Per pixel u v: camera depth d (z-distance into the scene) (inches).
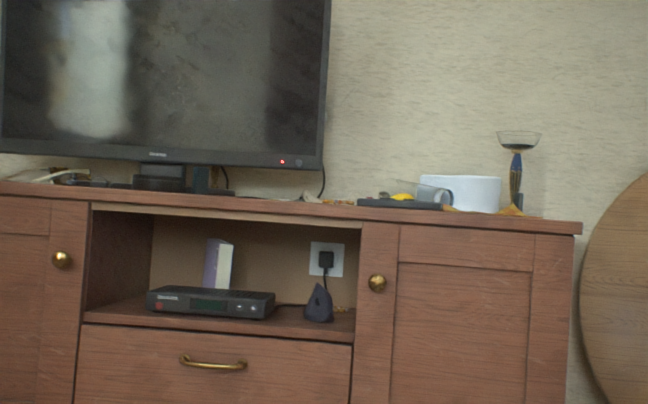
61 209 58.87
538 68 73.31
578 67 73.03
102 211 61.46
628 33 72.71
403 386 57.08
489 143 73.61
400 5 74.36
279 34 65.86
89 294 60.11
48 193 58.75
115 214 64.40
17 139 67.81
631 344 66.99
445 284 56.89
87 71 67.26
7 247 59.49
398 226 56.87
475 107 73.74
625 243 69.15
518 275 56.48
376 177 74.43
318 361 57.27
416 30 74.23
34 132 67.66
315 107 65.62
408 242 56.81
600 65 72.88
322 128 65.64
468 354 56.73
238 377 57.73
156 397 58.20
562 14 73.18
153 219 74.87
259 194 75.32
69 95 67.40
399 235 56.91
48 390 58.84
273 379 57.52
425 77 74.13
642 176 70.64
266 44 65.96
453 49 73.94
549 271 56.01
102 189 58.45
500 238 56.30
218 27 66.30
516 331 56.47
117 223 65.03
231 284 74.64
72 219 58.80
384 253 56.94
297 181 75.03
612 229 69.52
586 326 67.56
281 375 57.48
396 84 74.34
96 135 67.21
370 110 74.52
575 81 73.04
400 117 74.29
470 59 73.81
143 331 58.32
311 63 65.64
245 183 75.43
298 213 57.28
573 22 73.10
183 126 66.58
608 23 72.86
